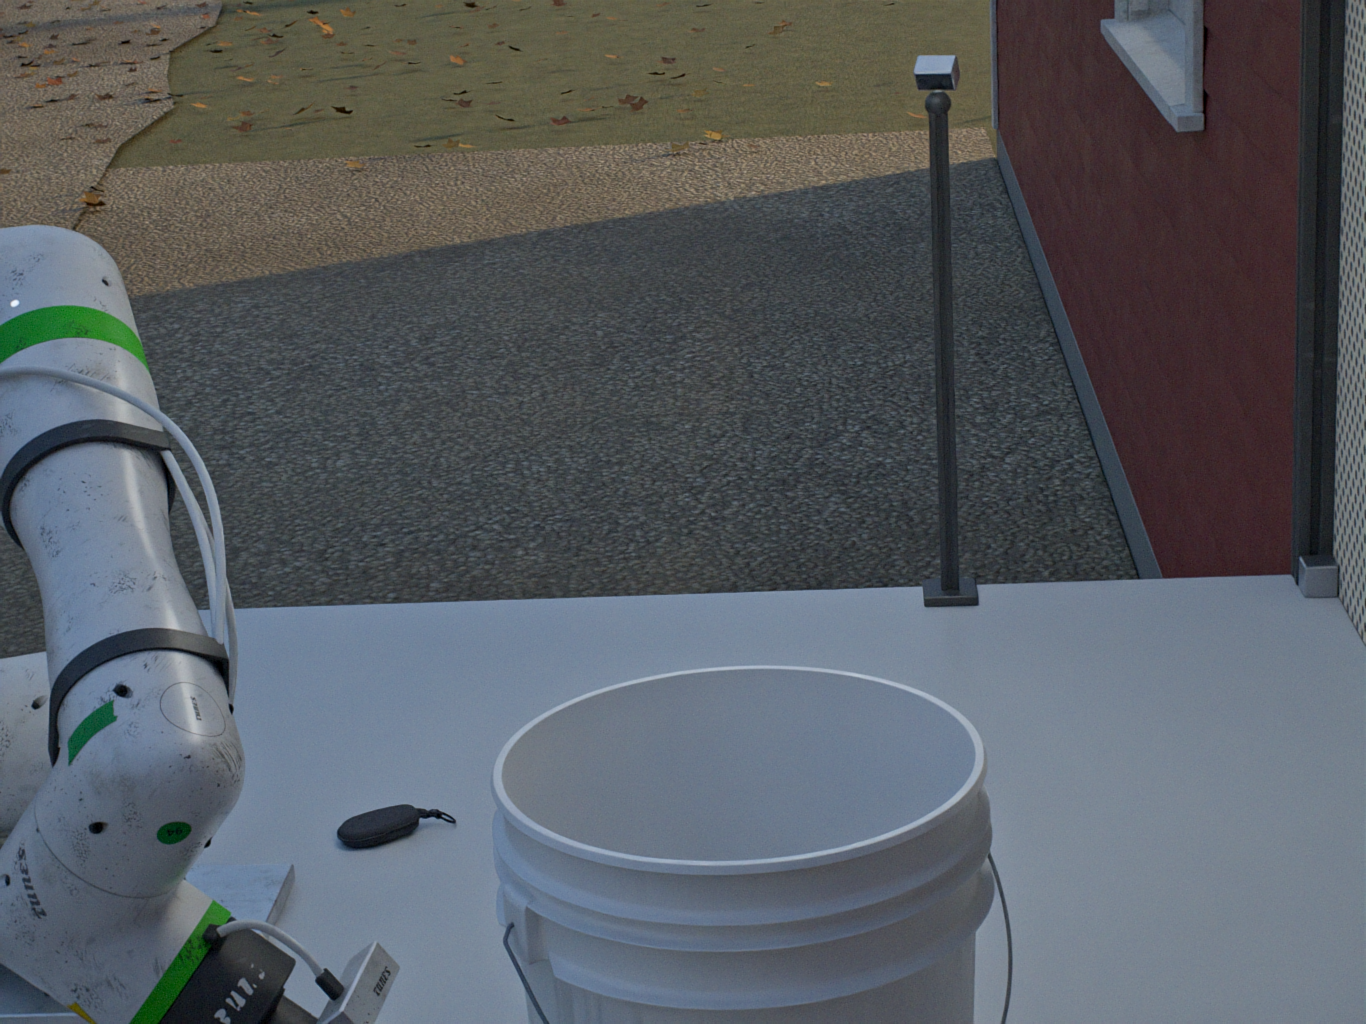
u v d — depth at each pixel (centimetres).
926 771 164.2
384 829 229.4
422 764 247.1
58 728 154.3
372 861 226.9
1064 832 224.5
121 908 153.2
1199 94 410.8
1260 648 263.4
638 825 170.8
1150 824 225.0
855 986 145.2
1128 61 478.0
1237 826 223.6
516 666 270.7
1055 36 696.0
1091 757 239.6
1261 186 357.7
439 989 203.6
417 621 285.8
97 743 149.3
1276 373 349.1
